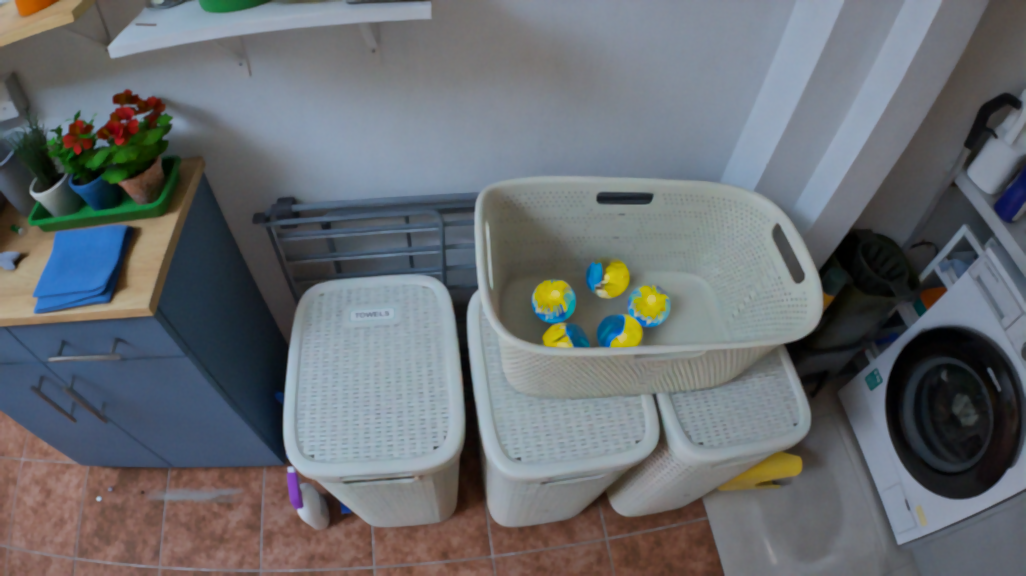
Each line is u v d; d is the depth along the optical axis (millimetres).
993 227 1008
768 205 953
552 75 929
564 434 926
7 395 874
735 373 940
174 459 1244
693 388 969
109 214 769
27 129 763
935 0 646
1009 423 925
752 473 1317
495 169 1098
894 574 1279
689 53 920
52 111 755
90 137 741
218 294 1016
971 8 640
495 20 824
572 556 1328
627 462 898
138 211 791
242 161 964
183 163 911
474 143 1034
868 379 1515
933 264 1383
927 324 1260
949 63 742
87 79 732
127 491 1289
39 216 771
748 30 886
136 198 801
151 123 755
